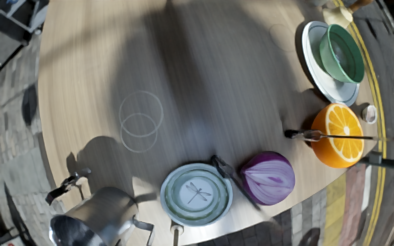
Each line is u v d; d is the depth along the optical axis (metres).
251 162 0.191
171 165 0.221
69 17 0.216
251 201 0.083
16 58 0.901
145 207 0.218
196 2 0.228
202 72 0.226
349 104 0.218
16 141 0.896
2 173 0.863
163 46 0.224
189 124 0.224
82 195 0.213
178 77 0.224
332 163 0.167
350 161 0.149
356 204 1.040
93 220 0.124
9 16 0.433
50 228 0.105
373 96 1.069
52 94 0.213
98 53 0.219
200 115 0.224
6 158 0.877
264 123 0.228
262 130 0.228
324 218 1.013
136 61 0.222
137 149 0.220
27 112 0.912
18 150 0.896
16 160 0.890
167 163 0.221
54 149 0.212
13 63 0.898
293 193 0.229
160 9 0.225
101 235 0.115
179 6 0.226
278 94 0.230
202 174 0.213
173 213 0.202
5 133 0.886
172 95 0.223
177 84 0.224
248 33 0.230
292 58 0.233
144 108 0.221
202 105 0.225
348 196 1.034
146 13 0.224
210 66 0.226
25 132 0.906
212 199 0.214
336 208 1.024
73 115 0.215
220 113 0.226
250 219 0.225
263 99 0.229
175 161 0.222
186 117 0.224
